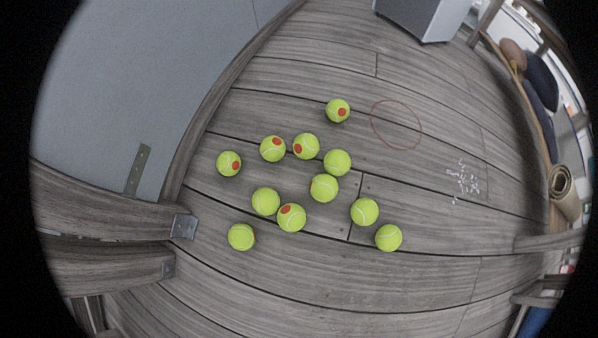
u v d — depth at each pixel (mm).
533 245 213
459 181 437
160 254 305
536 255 270
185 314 295
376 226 402
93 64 66
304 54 600
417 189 432
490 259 335
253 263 371
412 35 719
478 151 474
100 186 132
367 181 440
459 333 244
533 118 307
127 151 188
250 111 509
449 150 472
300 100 520
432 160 460
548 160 233
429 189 436
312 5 802
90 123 97
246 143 473
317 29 676
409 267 362
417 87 558
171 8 151
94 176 118
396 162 457
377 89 542
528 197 398
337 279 360
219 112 511
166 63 215
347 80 551
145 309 266
